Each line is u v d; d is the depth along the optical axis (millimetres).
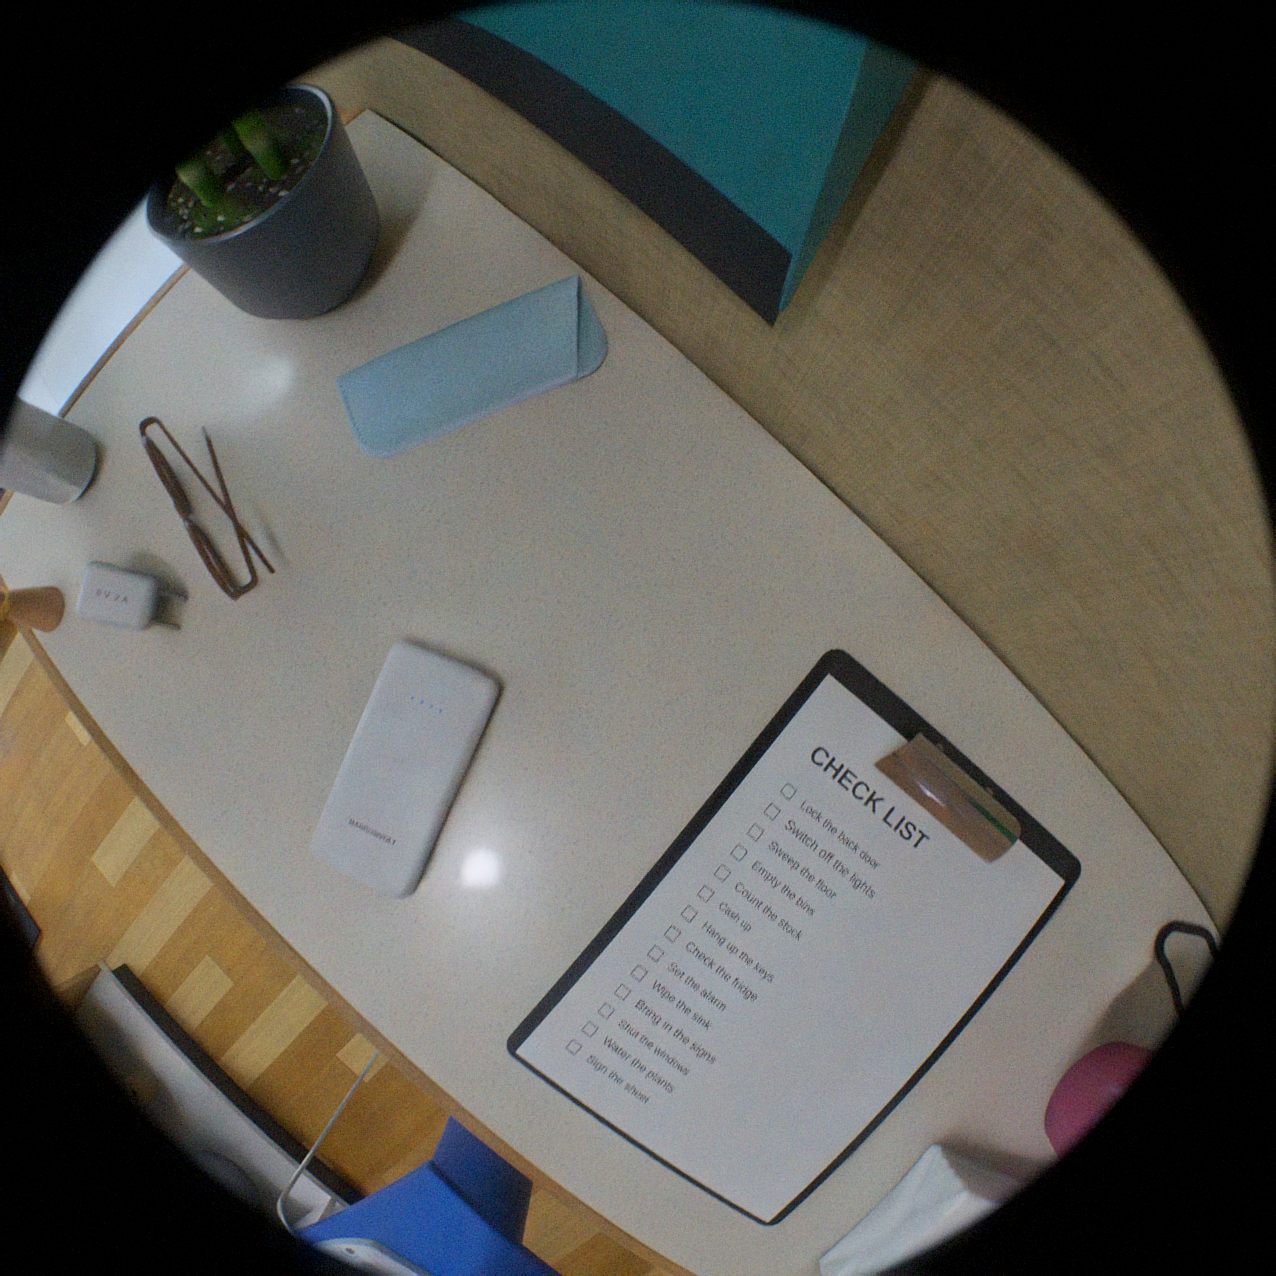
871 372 247
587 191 287
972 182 144
